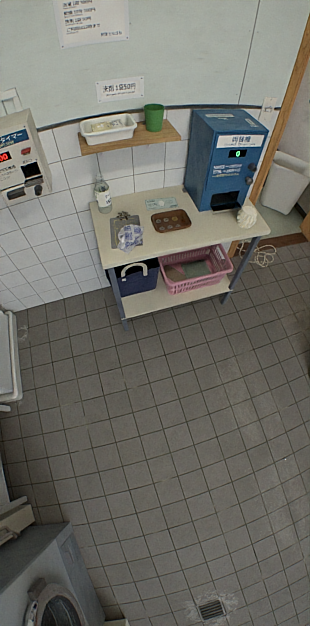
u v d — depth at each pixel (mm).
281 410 1466
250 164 897
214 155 829
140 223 1059
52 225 1174
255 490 1253
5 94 566
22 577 546
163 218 1071
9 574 544
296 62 666
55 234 1233
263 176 1252
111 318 1733
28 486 1236
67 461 1322
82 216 1189
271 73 718
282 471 1296
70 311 1752
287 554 1046
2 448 1325
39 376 1544
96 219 1069
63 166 913
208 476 1301
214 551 1091
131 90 709
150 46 579
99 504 1218
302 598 874
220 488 1267
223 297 1722
